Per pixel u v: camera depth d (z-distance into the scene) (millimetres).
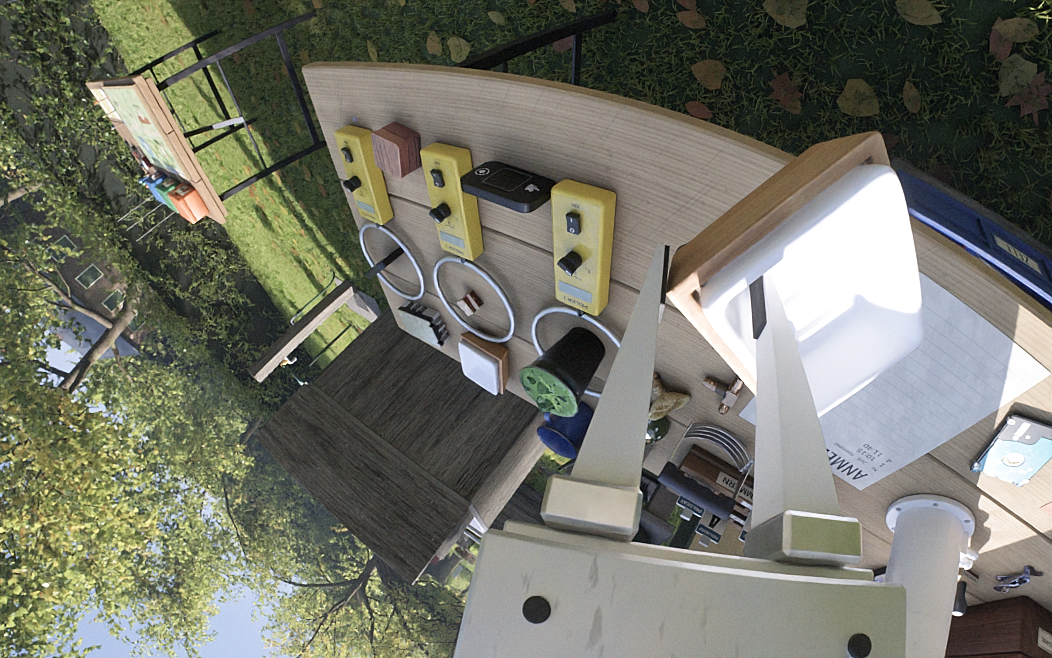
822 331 186
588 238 402
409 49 1038
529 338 671
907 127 604
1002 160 522
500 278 585
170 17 1290
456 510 1927
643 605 82
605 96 305
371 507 1901
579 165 368
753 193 142
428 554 1813
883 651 74
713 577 84
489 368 788
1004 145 495
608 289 480
